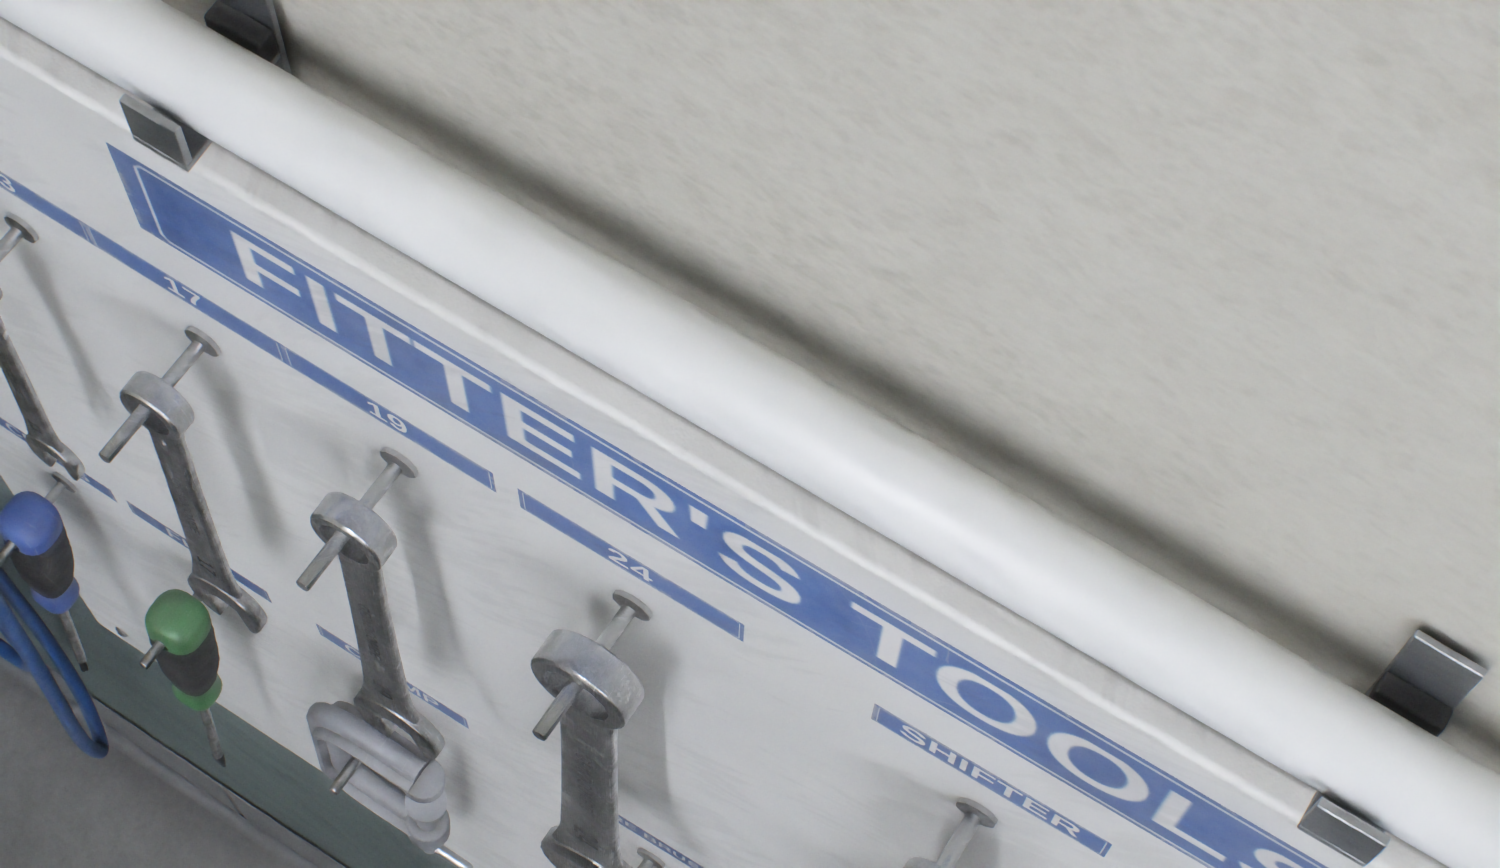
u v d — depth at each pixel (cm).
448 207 64.2
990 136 52.6
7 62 78.6
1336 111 44.8
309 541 109.4
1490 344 48.2
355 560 90.5
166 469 96.2
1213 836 74.7
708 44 56.2
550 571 91.4
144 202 82.3
